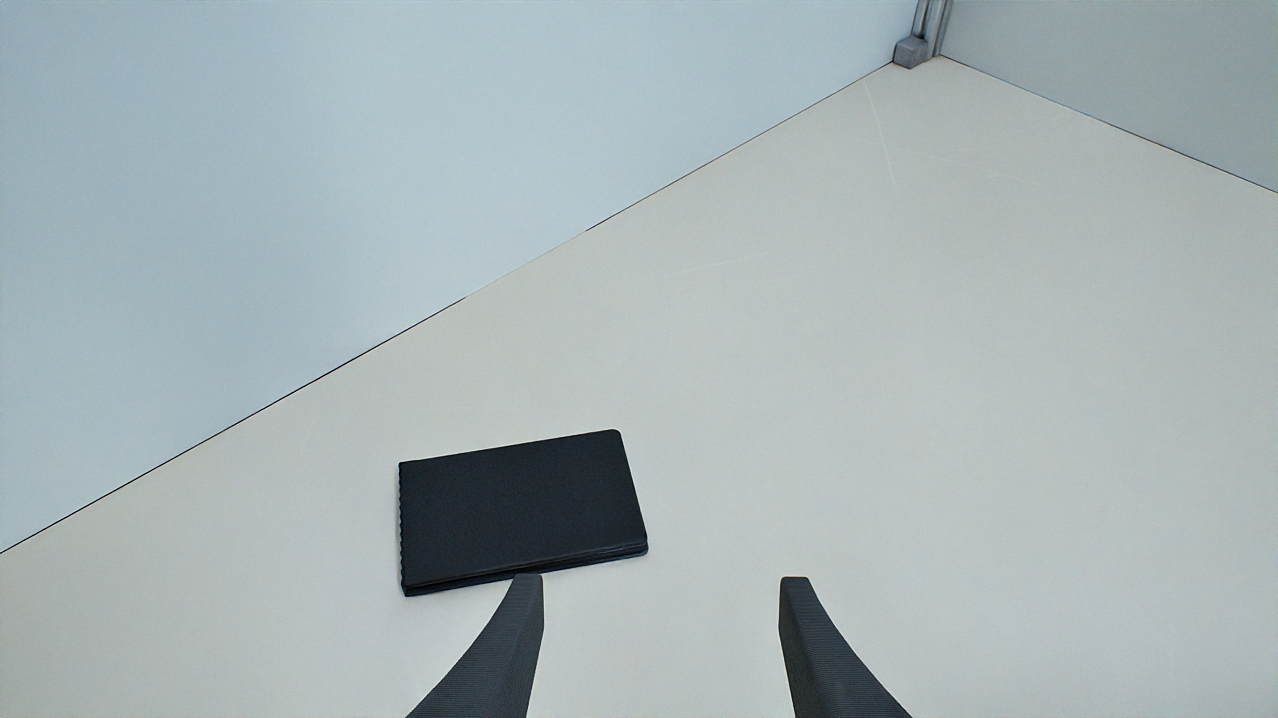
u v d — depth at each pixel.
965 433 0.459
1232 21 0.575
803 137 0.653
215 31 0.352
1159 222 0.582
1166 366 0.492
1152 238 0.571
